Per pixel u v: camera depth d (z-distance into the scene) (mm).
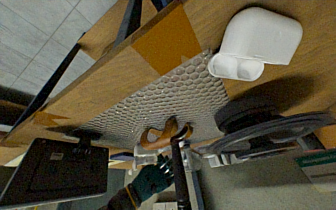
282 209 429
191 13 80
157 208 623
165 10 86
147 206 682
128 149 348
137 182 300
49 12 668
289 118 113
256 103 161
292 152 483
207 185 580
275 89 168
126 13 256
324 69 143
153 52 100
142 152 280
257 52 77
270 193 462
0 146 230
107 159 244
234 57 100
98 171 213
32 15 671
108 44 706
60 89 1158
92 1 649
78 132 202
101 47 716
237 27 73
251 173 517
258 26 70
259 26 70
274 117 144
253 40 73
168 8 85
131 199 269
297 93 183
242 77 114
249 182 507
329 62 134
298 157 468
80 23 727
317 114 113
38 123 175
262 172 501
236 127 169
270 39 75
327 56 126
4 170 1904
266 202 456
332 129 295
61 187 163
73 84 133
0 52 817
